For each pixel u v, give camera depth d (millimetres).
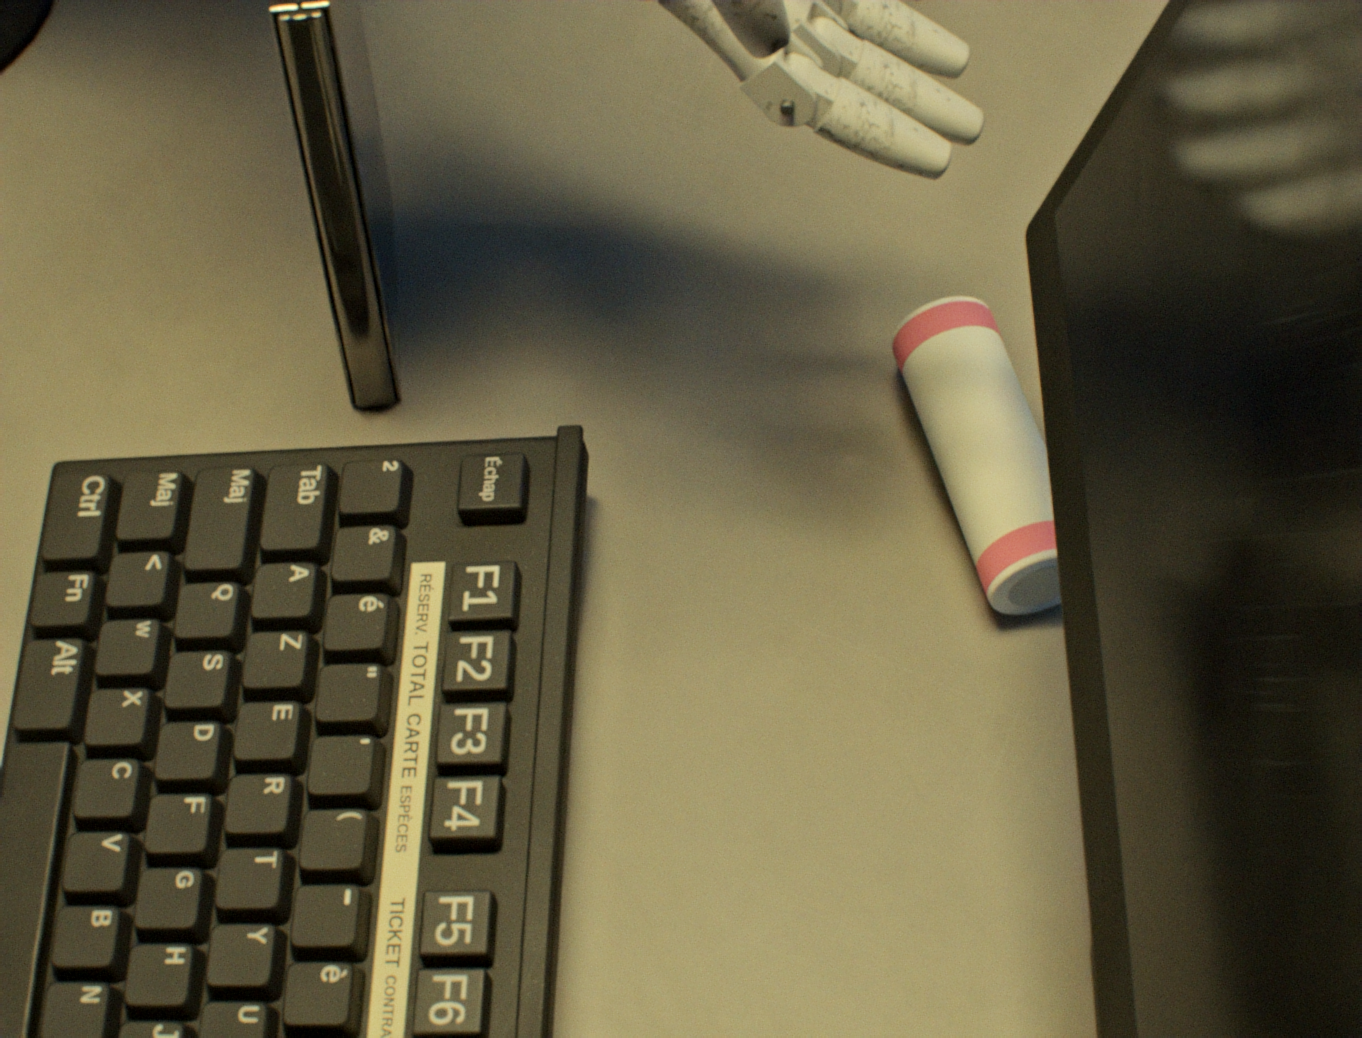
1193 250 572
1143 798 561
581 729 689
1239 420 541
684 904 665
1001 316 750
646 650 700
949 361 711
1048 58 797
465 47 804
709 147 783
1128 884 562
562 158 782
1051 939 657
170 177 782
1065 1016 647
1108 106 629
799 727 688
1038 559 680
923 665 696
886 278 758
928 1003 650
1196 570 551
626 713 691
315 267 765
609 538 718
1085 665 601
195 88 799
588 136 786
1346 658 485
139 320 757
